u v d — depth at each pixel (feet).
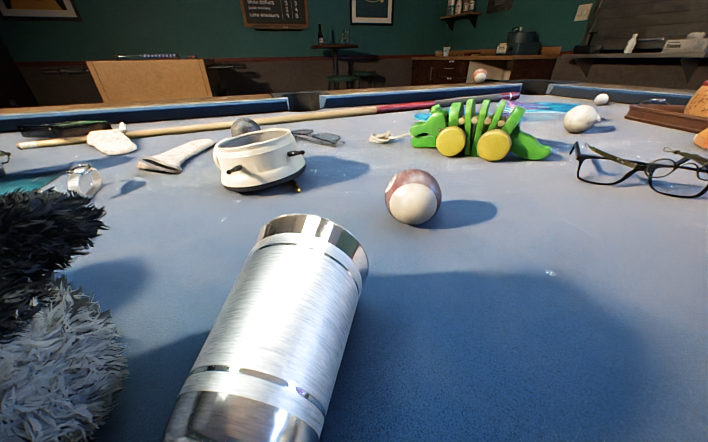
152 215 1.033
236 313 0.376
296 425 0.306
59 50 9.630
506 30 10.822
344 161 1.532
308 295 0.400
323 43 10.768
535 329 0.578
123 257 0.815
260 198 1.144
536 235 0.877
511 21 10.561
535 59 9.028
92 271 0.763
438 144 1.542
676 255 0.780
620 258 0.772
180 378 0.502
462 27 12.827
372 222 0.963
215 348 0.344
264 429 0.285
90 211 0.423
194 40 10.729
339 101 3.059
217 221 0.987
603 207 1.028
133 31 10.029
